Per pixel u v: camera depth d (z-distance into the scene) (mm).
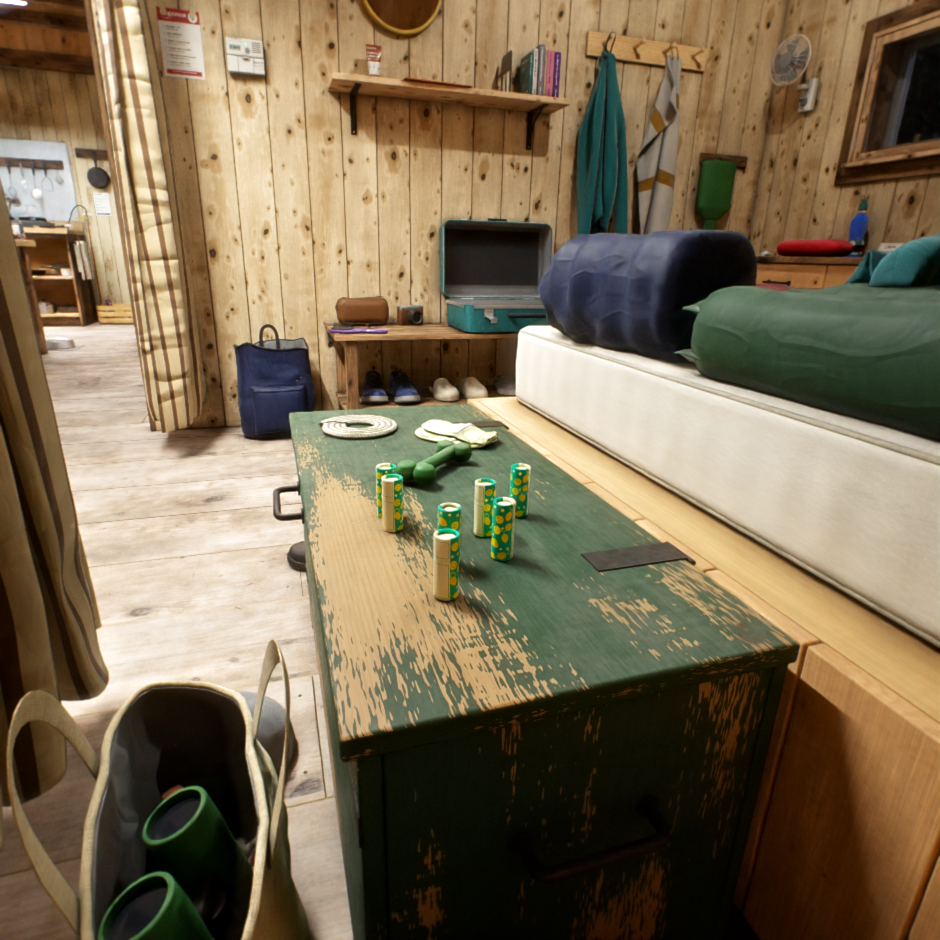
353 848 536
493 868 499
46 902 725
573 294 1065
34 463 738
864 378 588
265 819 494
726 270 908
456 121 2592
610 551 668
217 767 696
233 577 1458
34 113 5750
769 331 692
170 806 522
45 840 800
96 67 2163
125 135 1888
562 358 1180
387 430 1078
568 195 2845
